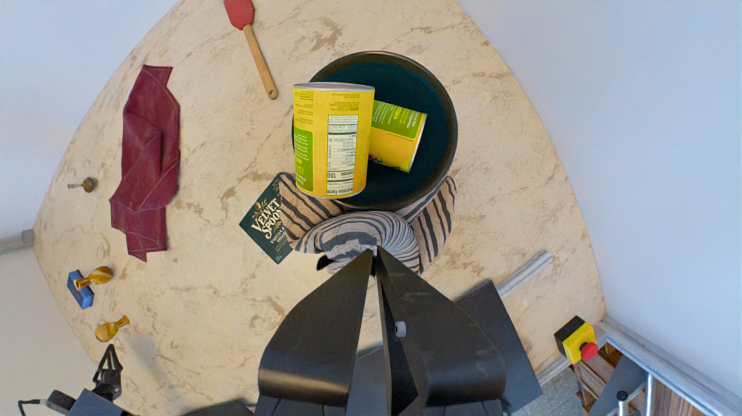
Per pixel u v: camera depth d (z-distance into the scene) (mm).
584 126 254
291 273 384
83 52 260
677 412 303
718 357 118
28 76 196
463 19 327
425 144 314
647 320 248
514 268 369
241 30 338
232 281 392
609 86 182
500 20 273
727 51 59
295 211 323
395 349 79
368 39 339
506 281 364
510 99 339
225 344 410
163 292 405
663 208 175
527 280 350
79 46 244
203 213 380
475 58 334
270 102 356
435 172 281
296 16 337
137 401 469
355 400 382
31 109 238
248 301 395
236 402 402
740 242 90
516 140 346
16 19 127
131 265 404
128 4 260
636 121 170
